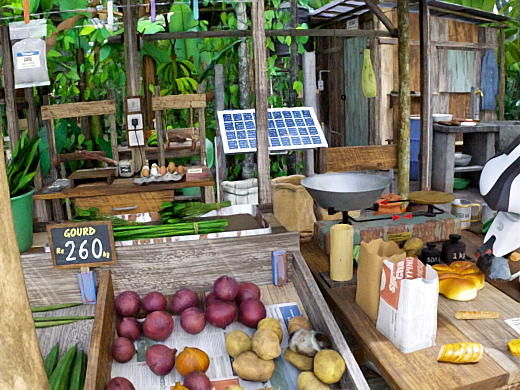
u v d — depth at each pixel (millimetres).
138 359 913
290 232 1142
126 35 2607
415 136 5861
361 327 895
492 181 726
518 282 1033
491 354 760
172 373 882
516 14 12690
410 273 876
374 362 805
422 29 2890
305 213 2666
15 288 454
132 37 2613
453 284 974
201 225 1177
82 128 4635
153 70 4660
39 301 1057
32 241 1187
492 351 769
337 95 8084
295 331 865
